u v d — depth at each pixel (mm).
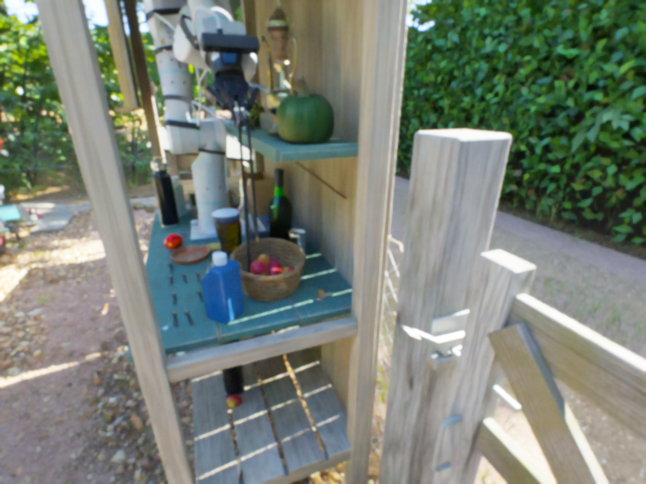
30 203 4895
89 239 3567
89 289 2639
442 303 677
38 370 1845
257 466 986
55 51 461
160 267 1100
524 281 524
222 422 1121
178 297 931
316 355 1442
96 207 548
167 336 777
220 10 804
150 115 1587
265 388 1254
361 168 724
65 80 476
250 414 1150
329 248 1113
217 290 781
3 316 2328
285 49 899
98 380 1772
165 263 1127
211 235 1329
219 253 785
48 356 1947
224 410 1165
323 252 1173
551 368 486
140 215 4351
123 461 1367
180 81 1163
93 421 1548
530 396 503
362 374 923
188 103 1187
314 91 1038
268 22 869
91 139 512
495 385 607
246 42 747
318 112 759
